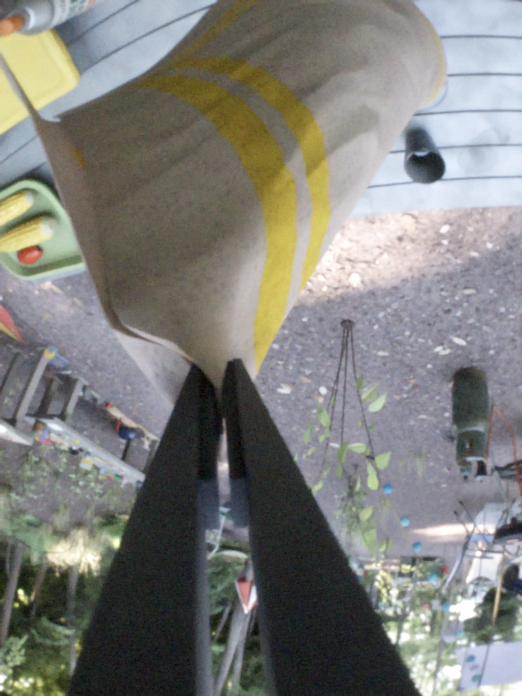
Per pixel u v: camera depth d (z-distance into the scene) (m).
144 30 0.349
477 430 1.923
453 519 5.147
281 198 0.082
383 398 1.566
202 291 0.069
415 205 0.495
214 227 0.076
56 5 0.234
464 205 0.470
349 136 0.096
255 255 0.077
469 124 0.372
